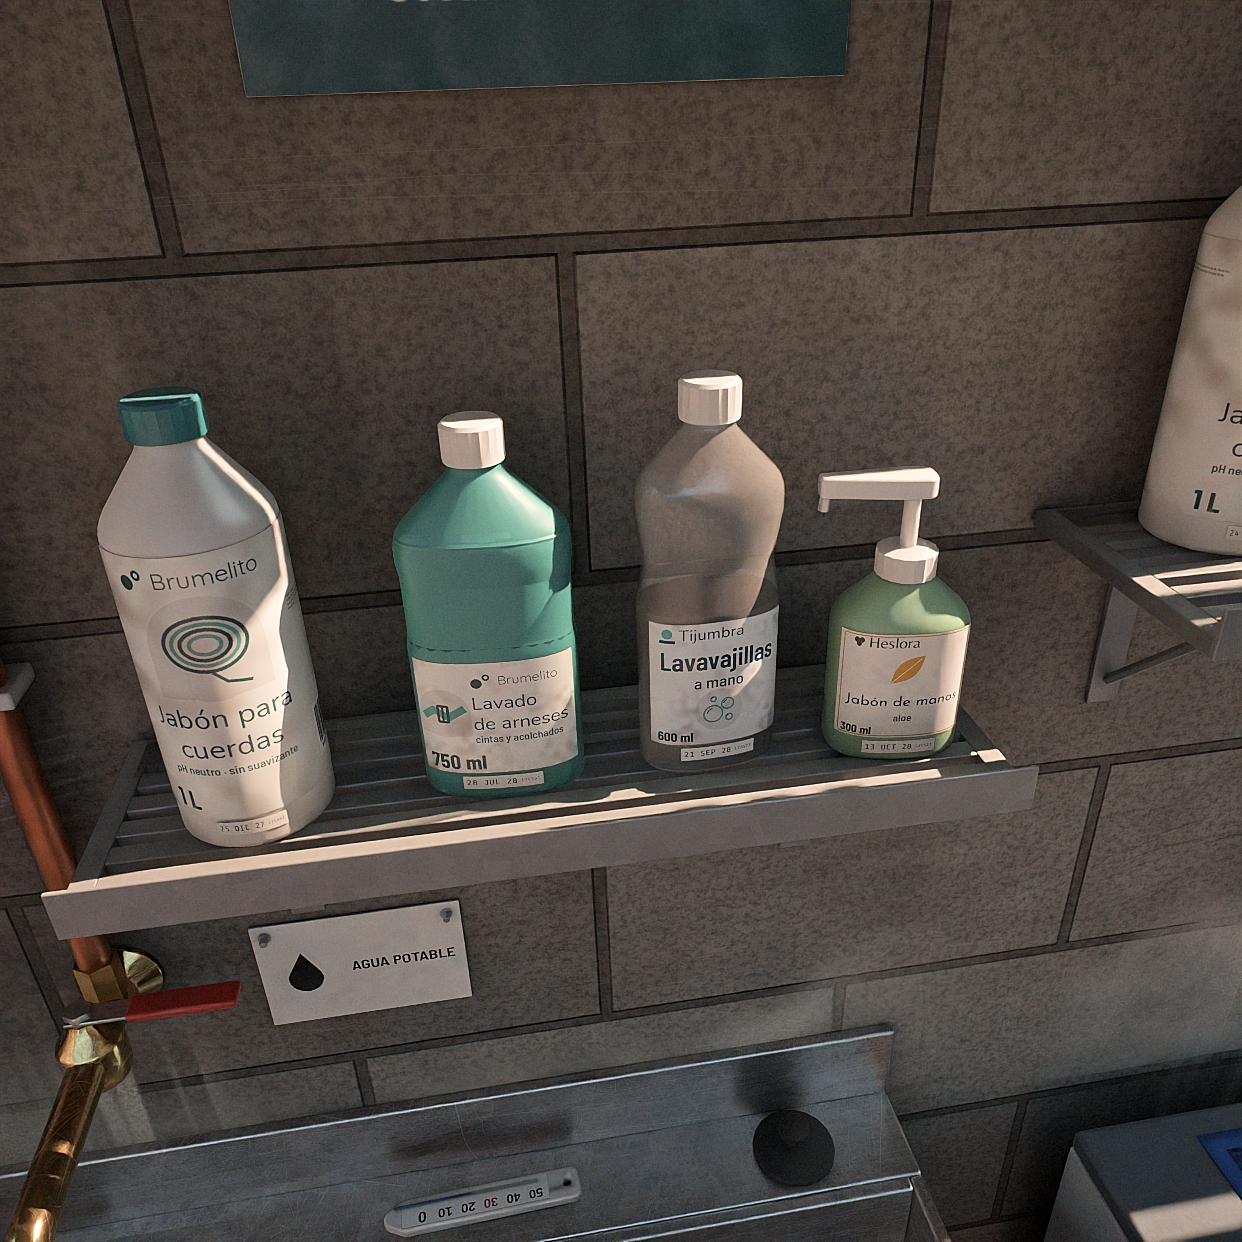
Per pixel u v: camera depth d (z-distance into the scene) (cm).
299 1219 83.6
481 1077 84.4
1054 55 54.0
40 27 46.5
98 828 56.5
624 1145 88.5
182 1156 81.3
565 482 60.9
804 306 58.2
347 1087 82.4
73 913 50.1
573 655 55.0
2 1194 80.1
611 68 50.7
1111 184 57.8
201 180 50.4
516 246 54.2
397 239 53.1
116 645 61.2
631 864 76.0
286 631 51.2
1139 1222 82.3
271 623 50.1
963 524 66.7
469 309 55.3
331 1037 79.4
